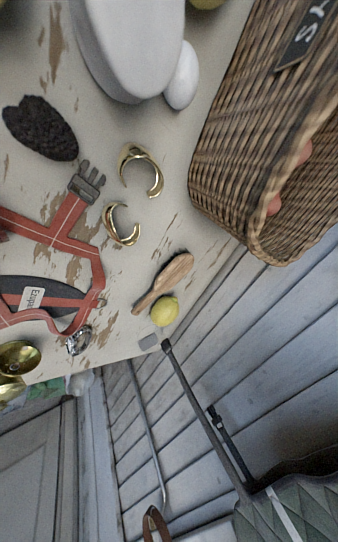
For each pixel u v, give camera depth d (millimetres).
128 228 261
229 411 426
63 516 1274
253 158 155
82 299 299
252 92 163
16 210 181
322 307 321
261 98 153
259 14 171
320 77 118
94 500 858
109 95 154
